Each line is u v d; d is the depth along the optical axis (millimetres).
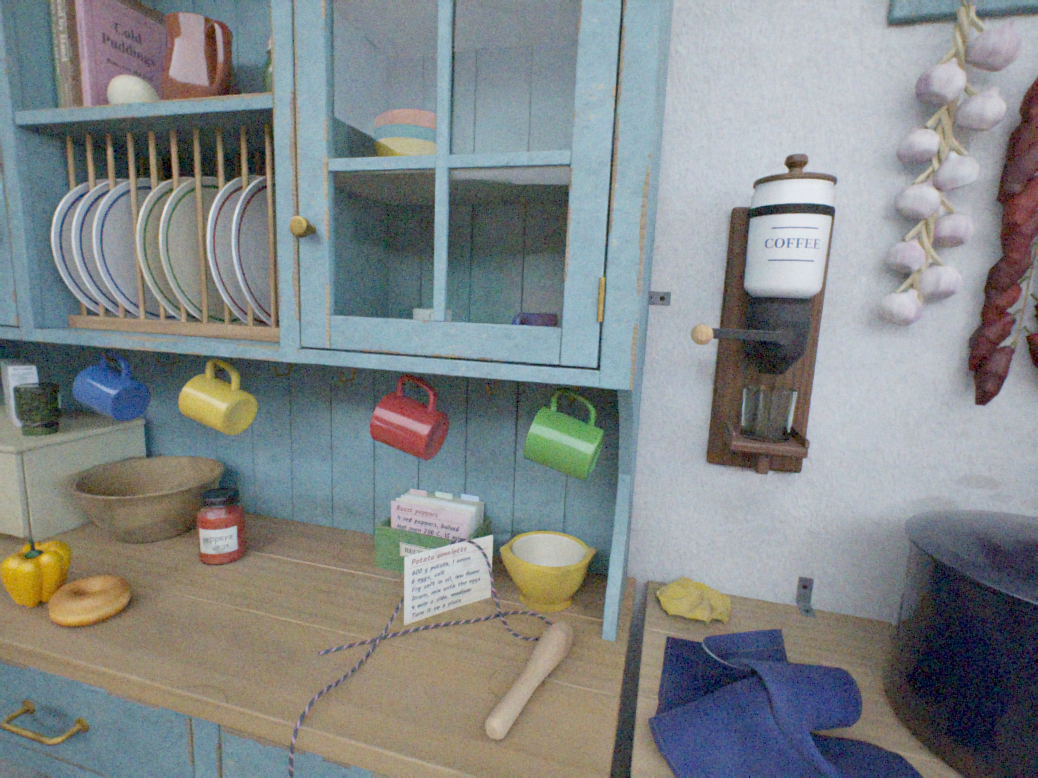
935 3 715
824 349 829
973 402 785
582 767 559
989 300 739
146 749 703
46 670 705
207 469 1146
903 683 633
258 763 651
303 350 755
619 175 606
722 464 879
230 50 852
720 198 839
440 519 935
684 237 861
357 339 729
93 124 826
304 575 915
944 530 633
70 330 899
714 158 833
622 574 793
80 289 914
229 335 857
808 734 533
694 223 854
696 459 906
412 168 675
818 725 564
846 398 830
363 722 607
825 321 823
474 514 945
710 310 866
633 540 956
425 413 800
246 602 829
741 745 550
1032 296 736
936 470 811
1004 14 713
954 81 685
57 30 865
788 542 884
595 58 595
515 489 979
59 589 773
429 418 794
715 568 923
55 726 749
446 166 662
